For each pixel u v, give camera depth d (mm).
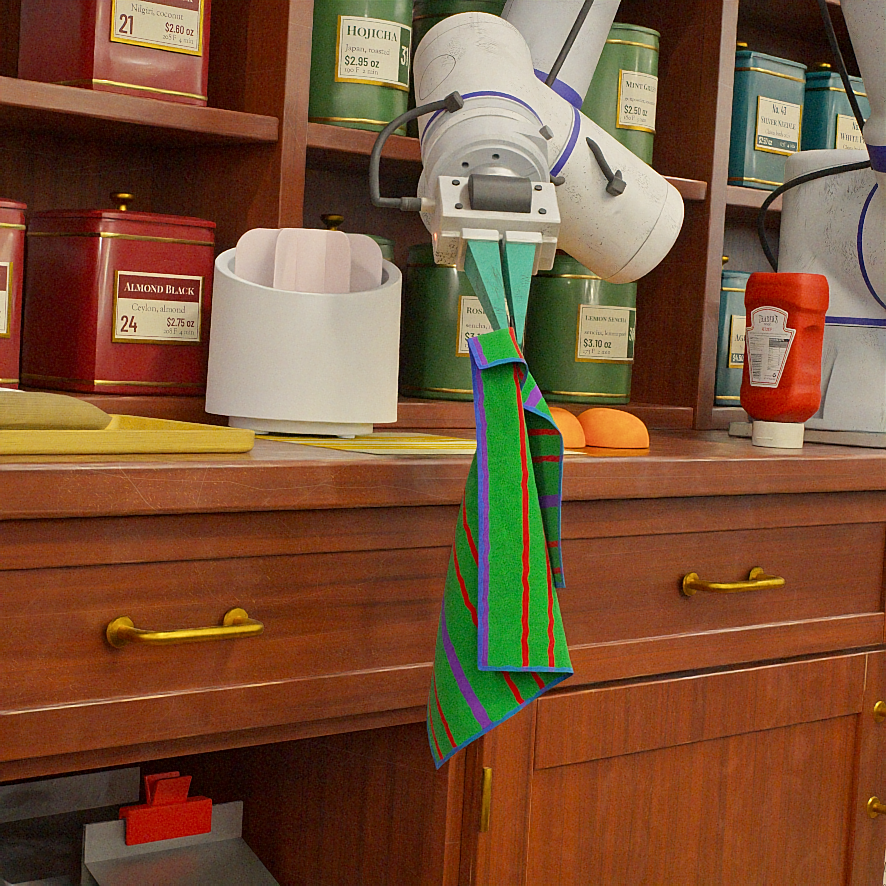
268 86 1684
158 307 1631
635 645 1642
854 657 1877
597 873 1640
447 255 1437
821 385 1960
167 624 1302
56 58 1601
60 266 1631
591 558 1602
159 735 1298
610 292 2017
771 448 1815
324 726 1428
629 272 1630
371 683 1430
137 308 1617
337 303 1533
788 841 1835
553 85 1718
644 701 1656
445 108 1489
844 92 2284
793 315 1807
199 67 1637
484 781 1518
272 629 1367
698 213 2101
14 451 1225
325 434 1558
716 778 1747
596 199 1580
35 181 1721
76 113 1529
